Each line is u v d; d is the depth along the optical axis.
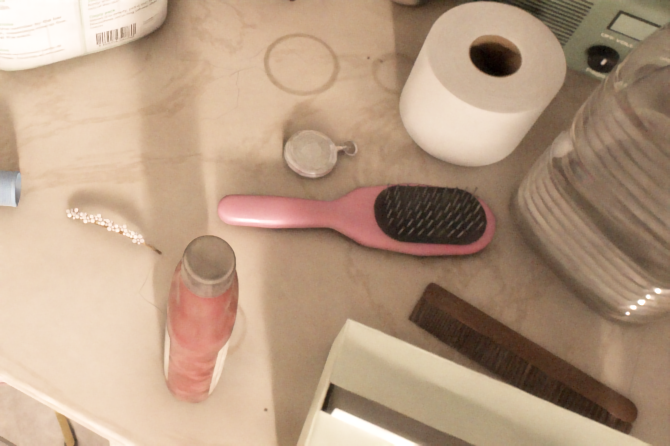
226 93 0.880
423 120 0.810
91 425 0.739
